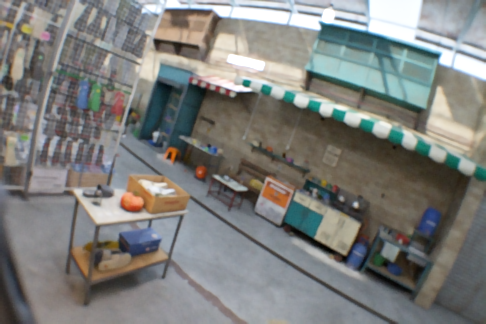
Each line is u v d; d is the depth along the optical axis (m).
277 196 5.073
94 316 1.499
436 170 4.046
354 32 4.664
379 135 3.421
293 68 5.751
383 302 3.303
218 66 6.898
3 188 0.277
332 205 4.573
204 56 7.122
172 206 2.046
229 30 6.827
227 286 2.586
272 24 6.133
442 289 3.709
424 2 3.640
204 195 5.174
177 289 2.224
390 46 4.286
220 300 2.316
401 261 4.211
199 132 7.025
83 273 1.570
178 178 5.530
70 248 1.705
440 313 3.358
